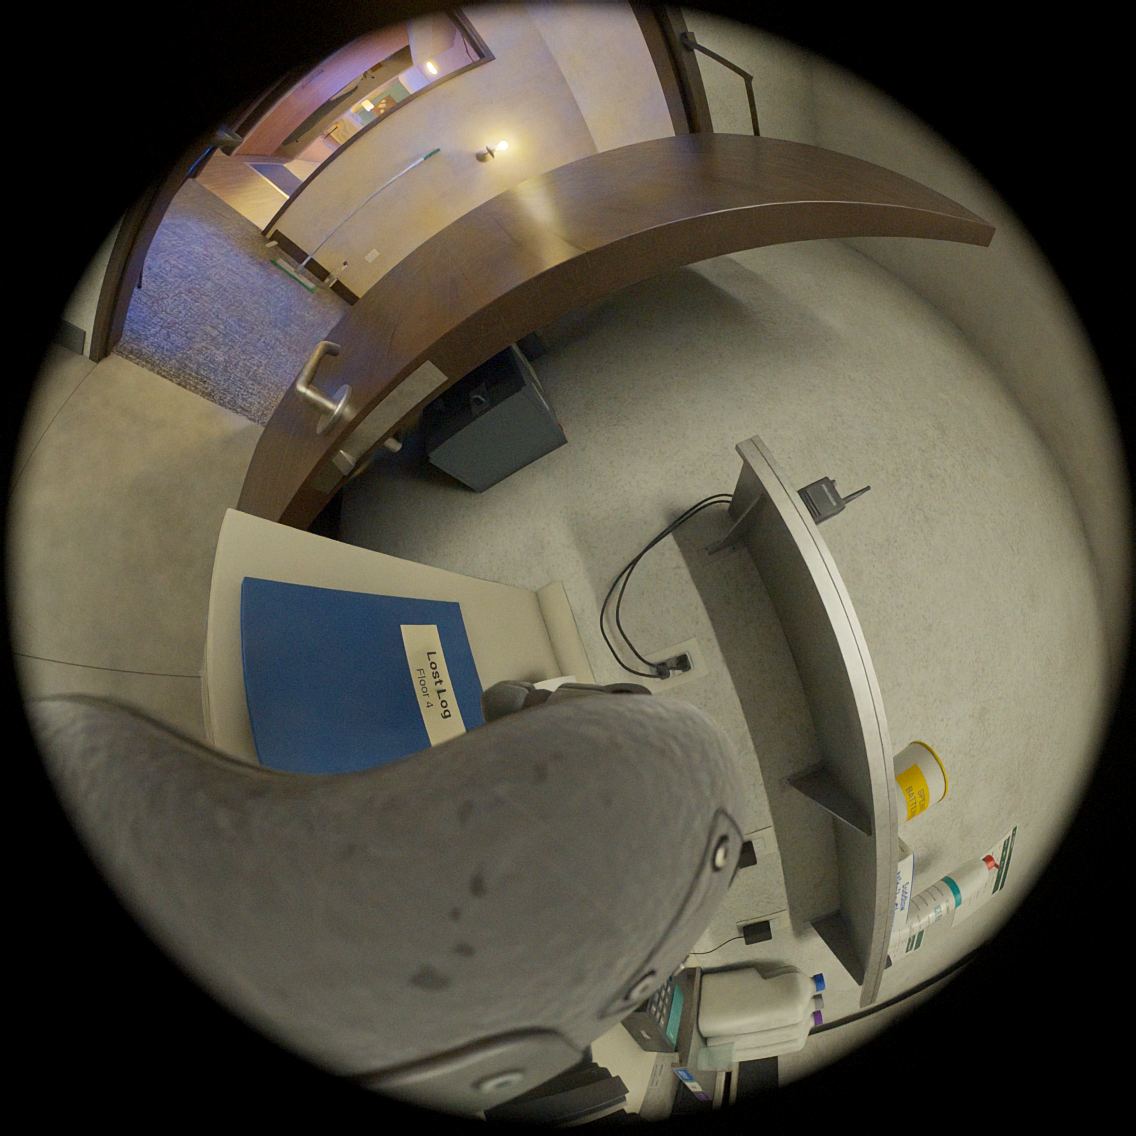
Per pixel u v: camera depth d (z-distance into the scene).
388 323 0.261
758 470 0.271
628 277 0.167
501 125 0.579
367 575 0.247
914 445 0.343
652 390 0.606
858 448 0.405
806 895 0.240
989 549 0.229
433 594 0.327
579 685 0.082
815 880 0.248
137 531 0.270
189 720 0.306
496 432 0.556
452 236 0.343
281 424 0.461
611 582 0.556
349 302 1.495
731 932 0.266
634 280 0.171
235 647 0.111
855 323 0.418
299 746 0.116
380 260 1.308
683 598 0.500
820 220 0.095
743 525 0.381
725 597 0.472
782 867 0.292
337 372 0.302
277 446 0.399
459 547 0.718
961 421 0.273
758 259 0.562
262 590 0.135
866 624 0.356
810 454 0.448
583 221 0.162
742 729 0.410
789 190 0.090
